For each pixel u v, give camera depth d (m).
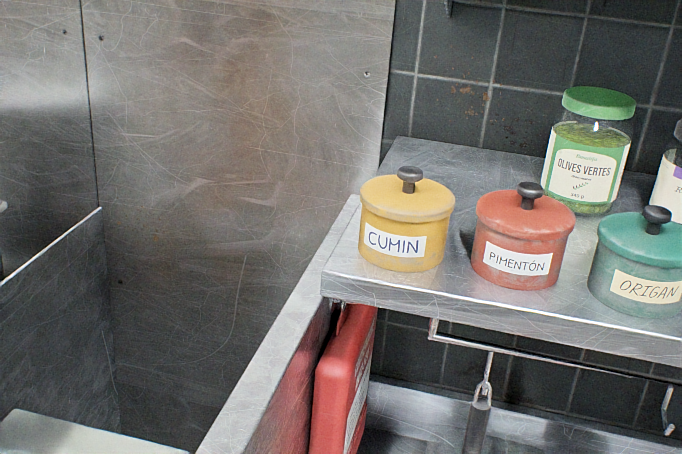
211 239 1.199
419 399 1.212
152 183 1.181
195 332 1.293
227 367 1.309
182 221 1.198
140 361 1.355
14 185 1.251
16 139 1.209
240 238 1.185
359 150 1.068
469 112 1.009
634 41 0.919
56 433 1.011
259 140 1.101
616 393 1.142
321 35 1.009
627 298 0.662
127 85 1.116
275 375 0.714
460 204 0.853
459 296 0.677
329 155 1.083
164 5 1.046
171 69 1.086
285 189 1.126
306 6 0.997
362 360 0.924
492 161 0.980
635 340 0.651
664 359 0.652
